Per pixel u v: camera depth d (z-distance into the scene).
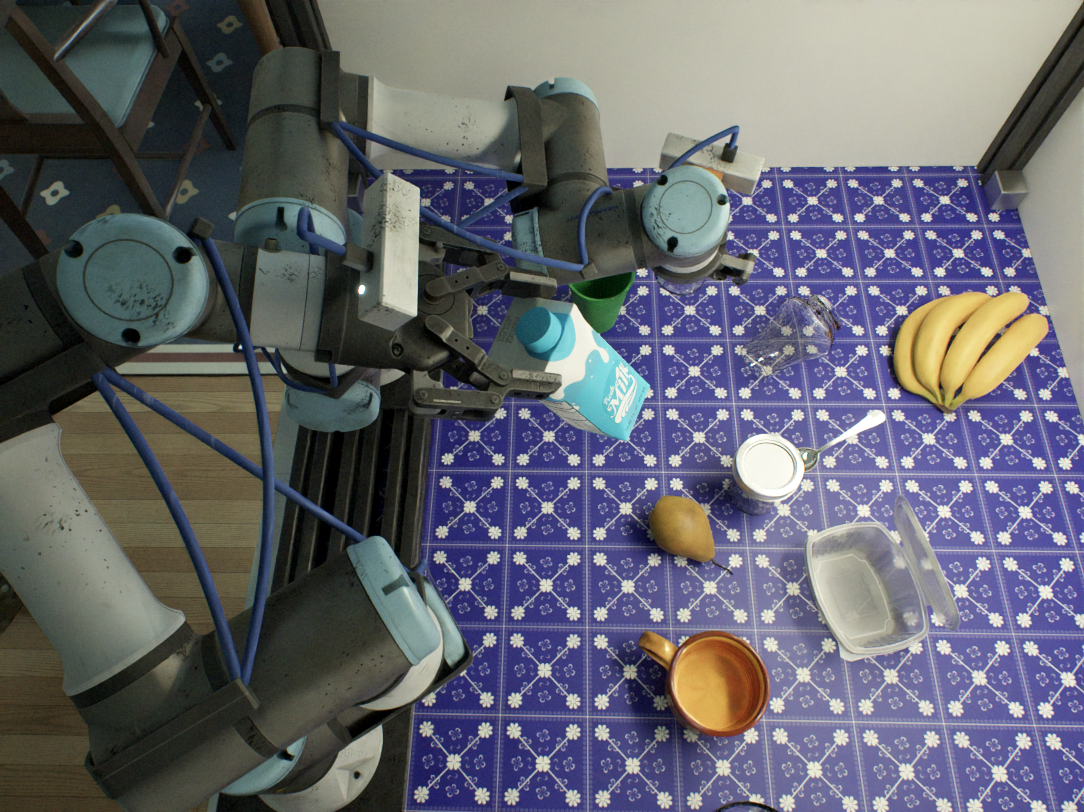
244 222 0.530
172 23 1.943
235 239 0.539
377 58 0.986
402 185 0.471
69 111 1.763
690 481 0.936
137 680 0.385
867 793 0.787
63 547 0.382
